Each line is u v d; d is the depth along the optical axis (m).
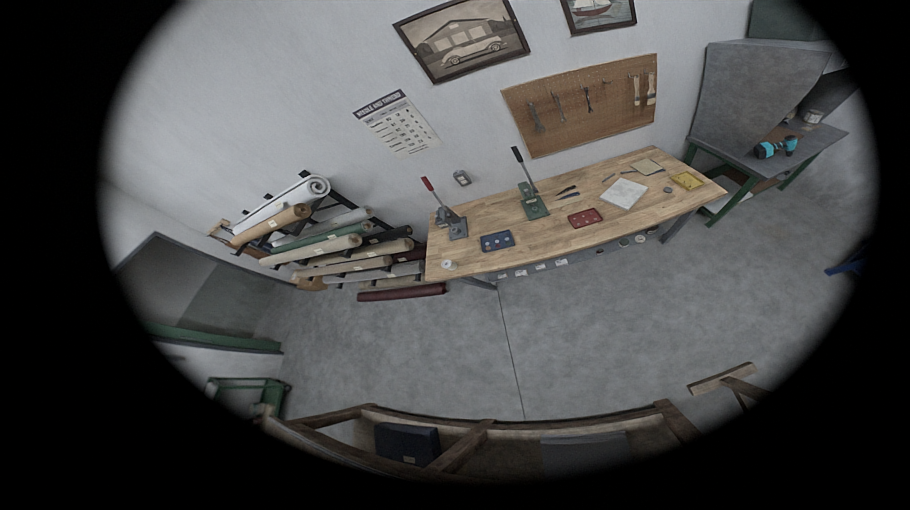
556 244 0.877
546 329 1.145
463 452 0.346
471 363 1.061
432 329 1.388
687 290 0.962
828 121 0.540
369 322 1.586
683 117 0.996
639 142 1.137
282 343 1.506
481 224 1.150
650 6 0.498
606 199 0.941
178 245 1.041
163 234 0.931
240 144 0.755
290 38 0.469
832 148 0.570
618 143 1.127
